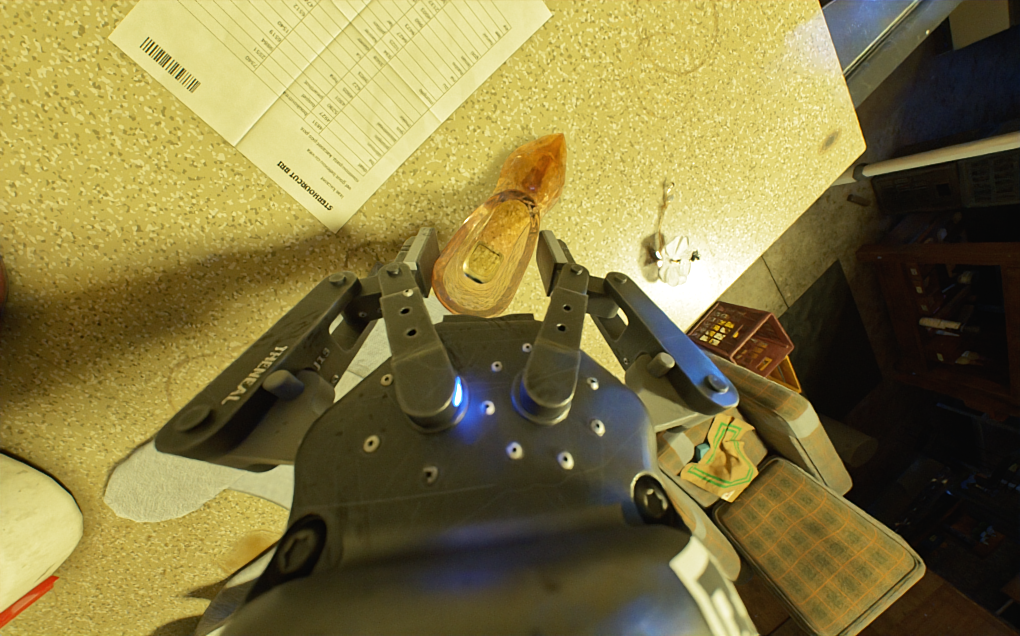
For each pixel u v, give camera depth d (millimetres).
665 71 176
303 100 142
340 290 74
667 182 195
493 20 150
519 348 63
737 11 175
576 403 53
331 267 166
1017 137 429
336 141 150
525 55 158
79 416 157
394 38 143
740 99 191
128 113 129
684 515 795
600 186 186
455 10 146
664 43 171
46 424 155
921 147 1248
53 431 156
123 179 135
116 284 145
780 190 216
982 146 463
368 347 181
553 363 51
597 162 182
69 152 128
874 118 1263
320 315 65
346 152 152
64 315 144
